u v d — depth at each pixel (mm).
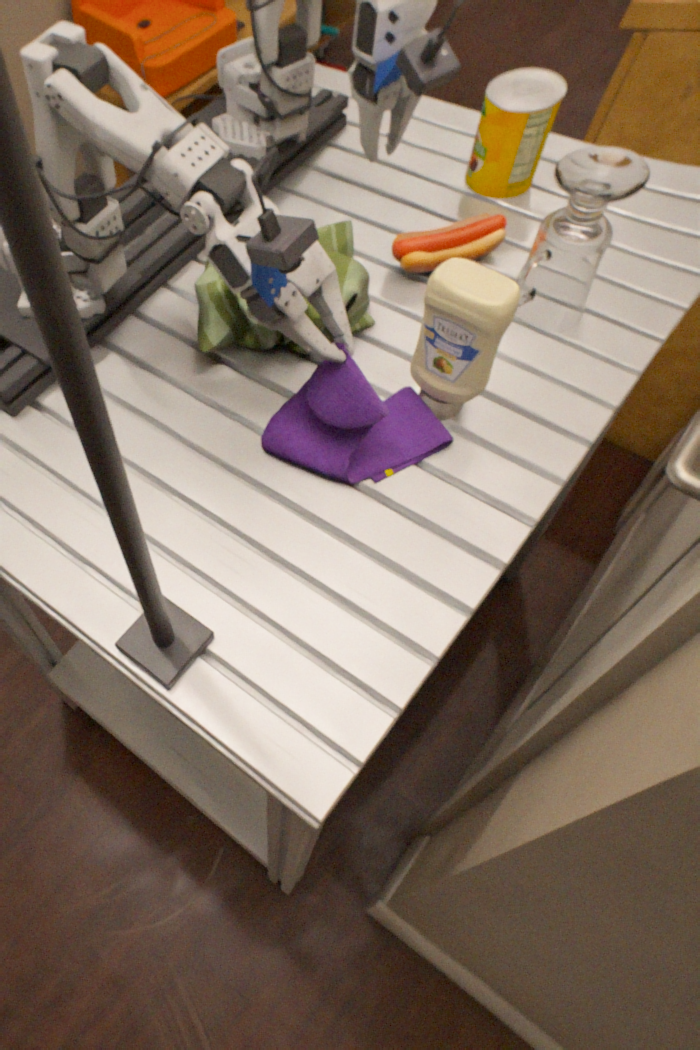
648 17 1108
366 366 719
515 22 2579
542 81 755
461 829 884
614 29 2464
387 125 915
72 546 653
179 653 577
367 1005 1185
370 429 672
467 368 607
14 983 1259
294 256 478
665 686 430
